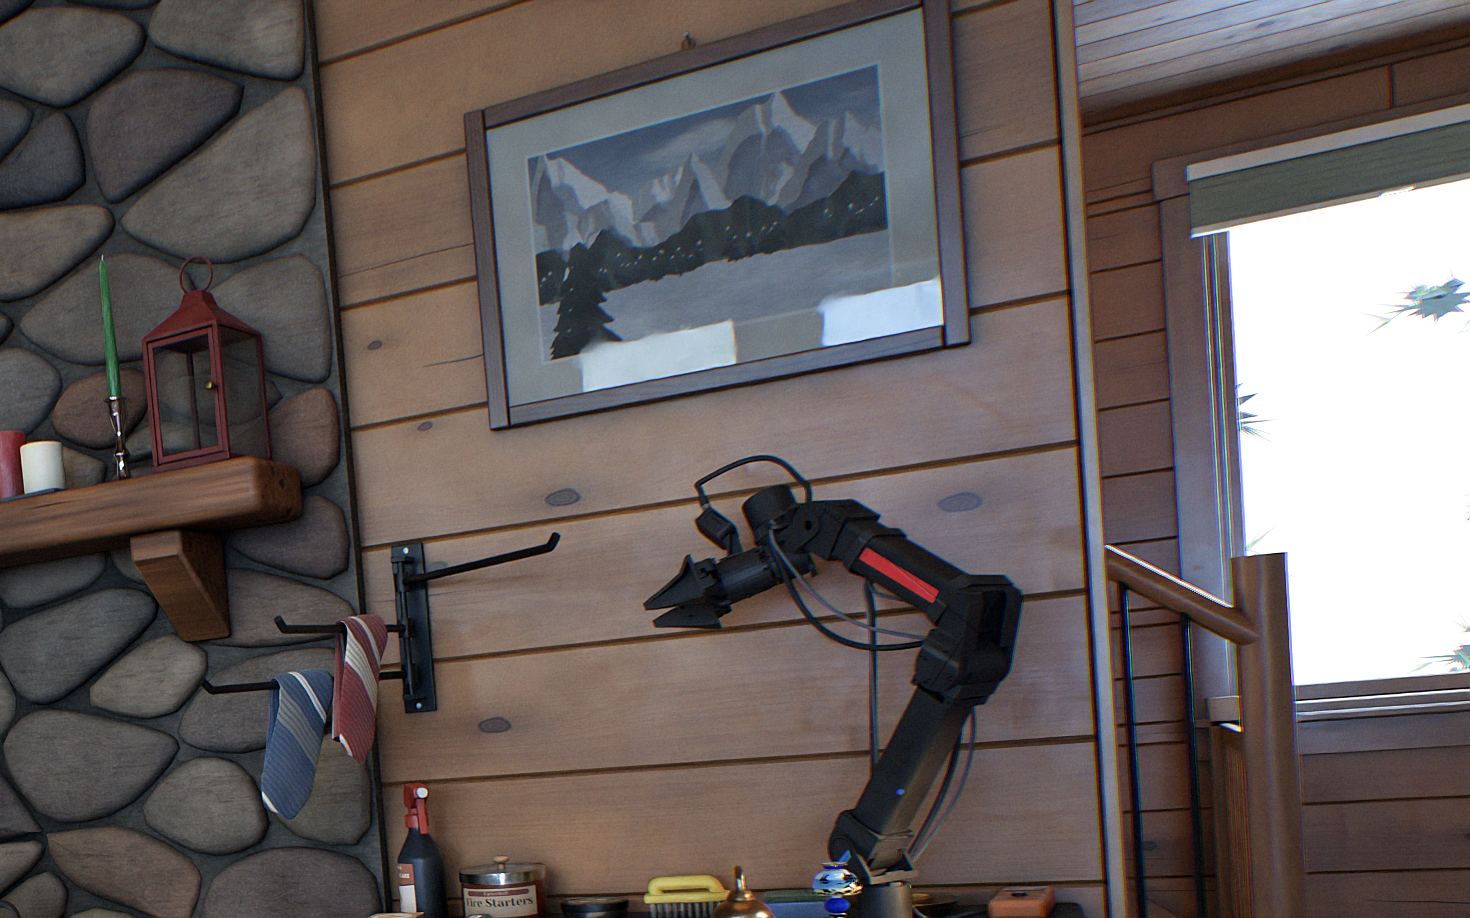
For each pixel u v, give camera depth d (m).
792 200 2.054
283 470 2.319
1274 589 3.329
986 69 1.941
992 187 1.950
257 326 2.405
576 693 2.270
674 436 2.167
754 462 2.119
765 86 2.055
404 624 2.337
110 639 2.584
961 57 1.953
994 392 1.971
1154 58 3.733
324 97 2.372
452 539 2.339
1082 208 1.897
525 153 2.218
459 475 2.324
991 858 2.024
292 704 2.210
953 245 1.958
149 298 2.489
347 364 2.395
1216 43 3.674
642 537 2.202
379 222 2.347
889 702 2.066
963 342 1.965
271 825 2.502
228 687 2.167
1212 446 4.107
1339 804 4.063
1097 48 3.634
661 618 2.068
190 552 2.360
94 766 2.627
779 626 2.127
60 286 2.586
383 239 2.347
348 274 2.380
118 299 2.519
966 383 1.985
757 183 2.073
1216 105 4.049
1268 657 3.343
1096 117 4.119
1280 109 3.983
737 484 2.133
